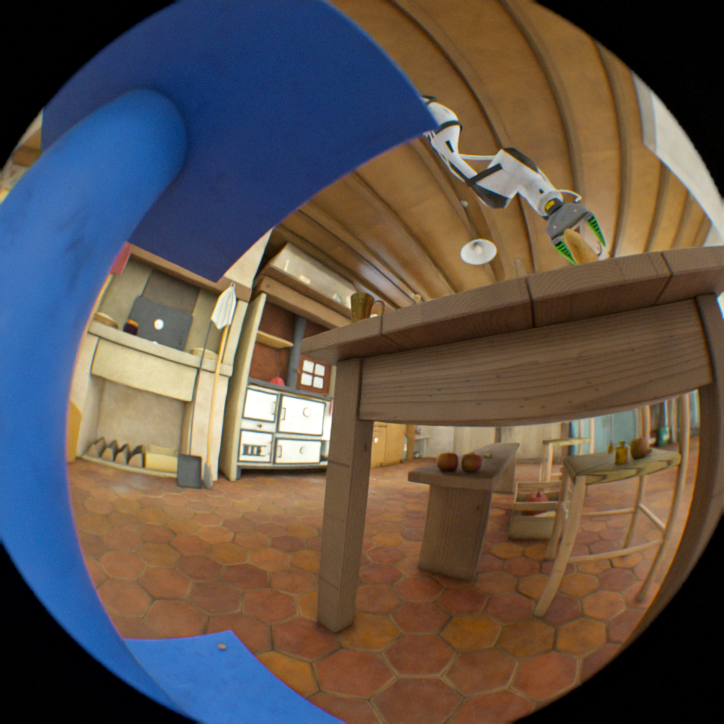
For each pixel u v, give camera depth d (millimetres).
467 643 190
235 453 1528
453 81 652
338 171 138
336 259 2842
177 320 1517
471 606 337
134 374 1056
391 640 252
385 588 496
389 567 633
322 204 1987
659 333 117
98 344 860
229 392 1834
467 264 2608
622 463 257
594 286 158
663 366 108
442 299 301
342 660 182
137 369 1078
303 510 1187
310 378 3083
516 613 238
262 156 121
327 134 107
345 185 1753
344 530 381
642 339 141
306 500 1382
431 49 432
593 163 718
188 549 485
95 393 951
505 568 489
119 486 648
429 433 4397
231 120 85
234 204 165
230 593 351
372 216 2109
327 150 120
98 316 859
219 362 1497
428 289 3289
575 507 292
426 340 369
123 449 957
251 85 62
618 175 620
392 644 237
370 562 676
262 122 92
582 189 984
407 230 2190
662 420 1170
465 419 315
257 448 1693
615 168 585
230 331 1646
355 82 68
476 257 1674
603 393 179
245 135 100
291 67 54
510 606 278
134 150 50
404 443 3495
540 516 669
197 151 102
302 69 57
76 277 50
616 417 1722
